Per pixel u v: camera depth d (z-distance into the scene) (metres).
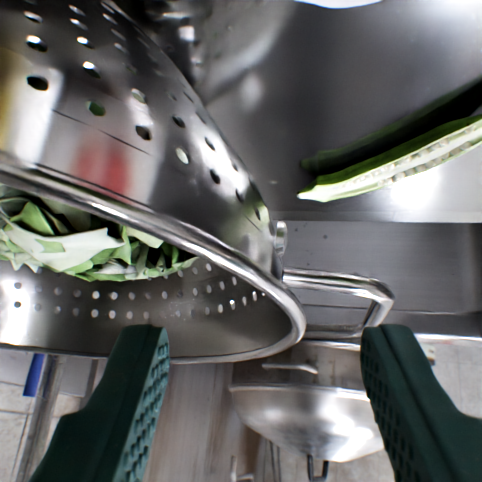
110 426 0.093
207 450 1.466
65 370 0.722
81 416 0.095
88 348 0.327
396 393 0.100
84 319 0.330
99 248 0.183
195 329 0.294
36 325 0.330
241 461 1.942
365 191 0.290
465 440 0.087
